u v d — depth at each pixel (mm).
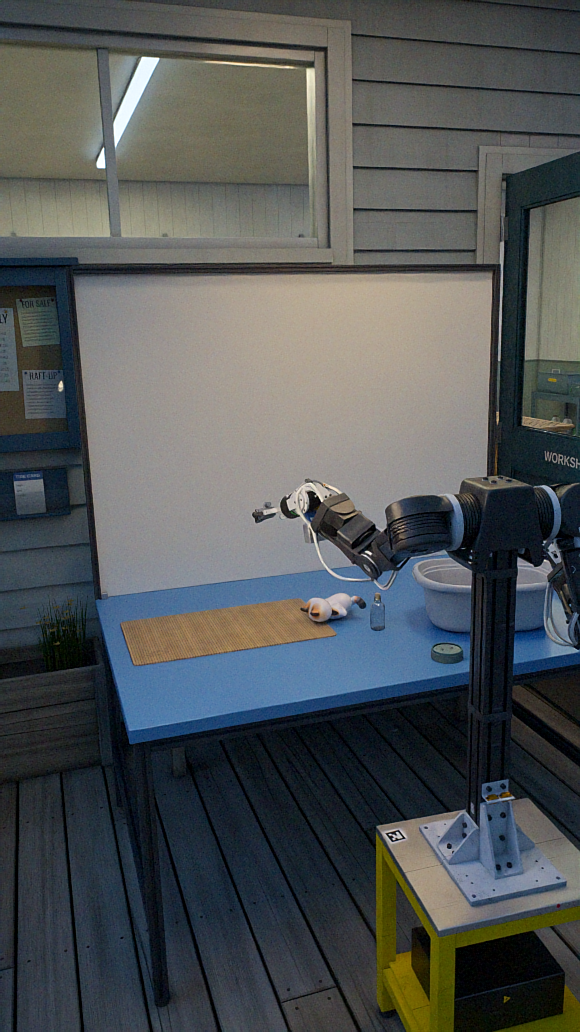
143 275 2329
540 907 1462
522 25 3103
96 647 2961
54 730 2791
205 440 2490
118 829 2503
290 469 2596
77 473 2944
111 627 2241
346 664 1952
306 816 2549
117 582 2500
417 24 2975
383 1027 1772
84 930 2084
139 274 2325
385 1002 1782
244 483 2558
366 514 2714
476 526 1398
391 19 2942
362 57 2940
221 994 1872
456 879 1527
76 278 2275
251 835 2453
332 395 2586
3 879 2288
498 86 3118
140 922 2107
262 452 2555
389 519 1411
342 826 2484
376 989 1874
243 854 2366
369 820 2510
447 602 2085
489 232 3224
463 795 2626
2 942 2051
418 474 2743
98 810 2604
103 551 2465
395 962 1759
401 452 2705
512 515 1404
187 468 2491
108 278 2302
